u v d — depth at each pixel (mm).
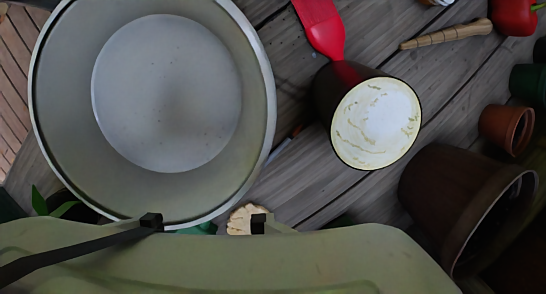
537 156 237
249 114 222
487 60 256
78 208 211
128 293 52
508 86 271
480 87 267
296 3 220
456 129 286
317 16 224
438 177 228
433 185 230
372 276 52
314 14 224
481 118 279
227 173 224
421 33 241
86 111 229
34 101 161
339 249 70
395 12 231
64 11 142
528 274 167
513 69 256
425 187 243
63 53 173
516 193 181
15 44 924
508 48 249
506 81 268
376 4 228
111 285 54
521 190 175
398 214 328
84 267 58
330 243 75
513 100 280
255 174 187
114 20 197
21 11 873
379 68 254
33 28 915
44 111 171
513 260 199
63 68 182
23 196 278
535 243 185
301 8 222
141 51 226
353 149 166
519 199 178
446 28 227
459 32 220
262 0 223
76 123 213
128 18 207
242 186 197
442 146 266
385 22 234
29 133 247
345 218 301
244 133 229
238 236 89
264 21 244
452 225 181
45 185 273
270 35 235
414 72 255
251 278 59
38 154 257
